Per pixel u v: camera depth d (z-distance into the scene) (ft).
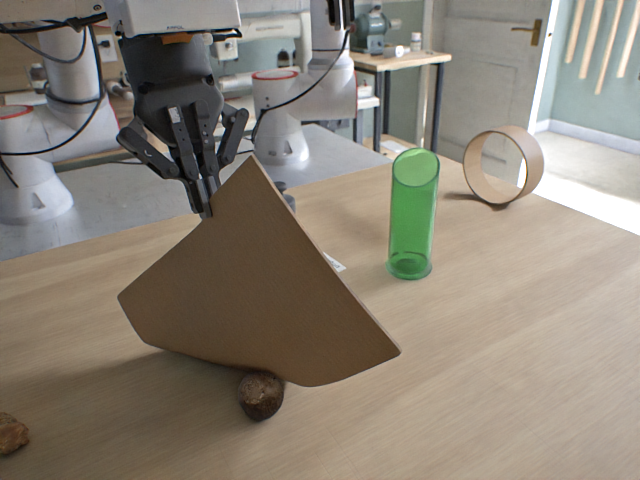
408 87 10.629
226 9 1.259
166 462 1.456
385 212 2.906
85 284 2.327
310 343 1.430
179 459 1.464
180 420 1.592
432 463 1.423
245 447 1.493
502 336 1.899
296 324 1.420
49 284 2.338
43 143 3.061
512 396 1.633
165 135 1.400
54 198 3.223
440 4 9.853
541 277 2.247
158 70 1.319
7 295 2.267
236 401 1.655
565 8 12.103
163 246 2.631
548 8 7.782
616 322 1.949
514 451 1.448
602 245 2.482
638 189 10.049
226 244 1.468
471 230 2.671
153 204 3.361
